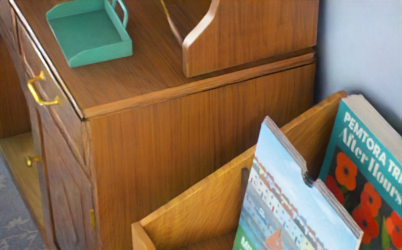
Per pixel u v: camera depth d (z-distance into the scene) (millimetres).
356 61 2067
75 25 2187
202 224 2126
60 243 2628
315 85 2258
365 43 2016
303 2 2056
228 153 2208
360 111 1965
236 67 2081
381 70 1989
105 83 2045
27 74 2432
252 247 2038
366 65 2036
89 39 2150
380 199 1921
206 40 2020
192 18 2207
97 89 2032
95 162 2084
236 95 2123
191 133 2136
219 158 2207
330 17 2114
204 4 2246
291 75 2148
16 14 2271
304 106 2213
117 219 2197
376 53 1989
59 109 2215
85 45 2135
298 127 2070
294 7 2055
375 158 1920
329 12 2112
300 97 2193
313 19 2091
